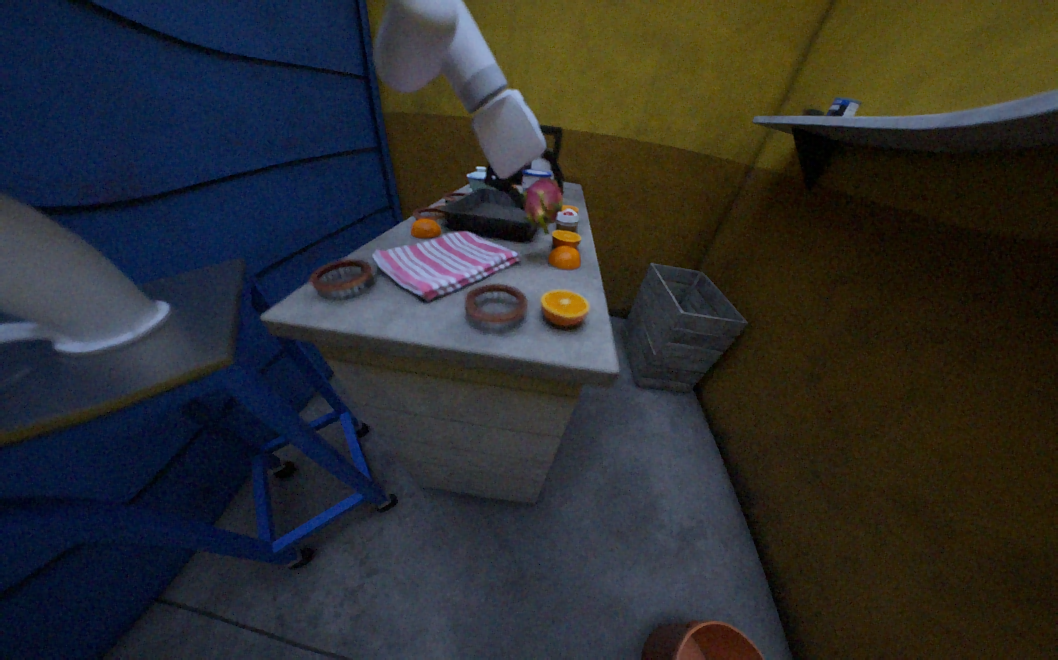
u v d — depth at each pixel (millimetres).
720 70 928
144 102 424
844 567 571
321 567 693
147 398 252
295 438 439
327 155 960
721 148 1127
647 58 940
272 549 566
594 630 669
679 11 818
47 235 223
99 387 235
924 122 381
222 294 391
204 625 539
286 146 773
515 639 640
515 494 837
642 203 1352
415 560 750
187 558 621
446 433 557
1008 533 358
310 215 948
